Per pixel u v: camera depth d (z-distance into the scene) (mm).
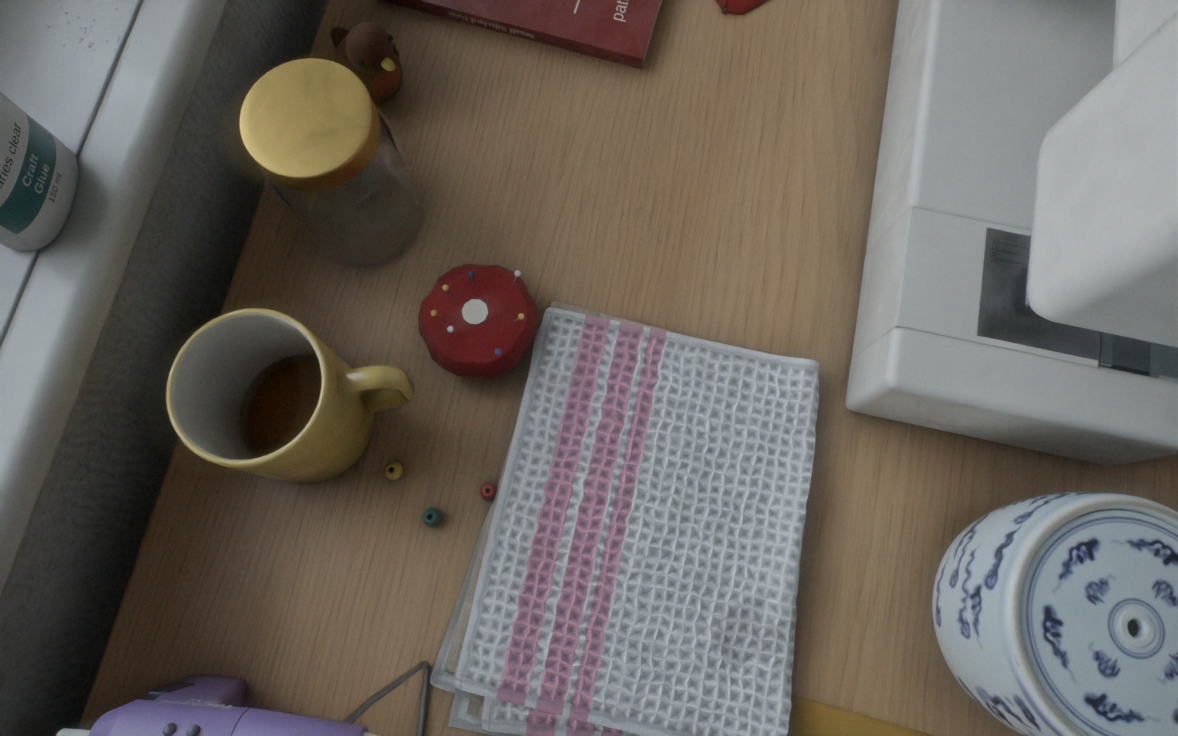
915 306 420
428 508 467
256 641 448
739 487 463
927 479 475
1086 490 475
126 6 424
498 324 459
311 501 467
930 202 435
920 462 478
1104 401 409
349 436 436
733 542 455
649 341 485
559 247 509
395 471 460
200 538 461
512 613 444
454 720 438
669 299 501
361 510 466
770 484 463
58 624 470
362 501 468
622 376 478
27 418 369
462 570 459
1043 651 367
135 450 511
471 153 524
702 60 544
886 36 551
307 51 631
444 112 532
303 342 439
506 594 446
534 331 472
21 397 371
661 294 502
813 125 533
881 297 452
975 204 435
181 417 386
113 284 401
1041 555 378
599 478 463
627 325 490
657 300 501
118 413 486
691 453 467
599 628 443
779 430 471
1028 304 411
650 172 523
